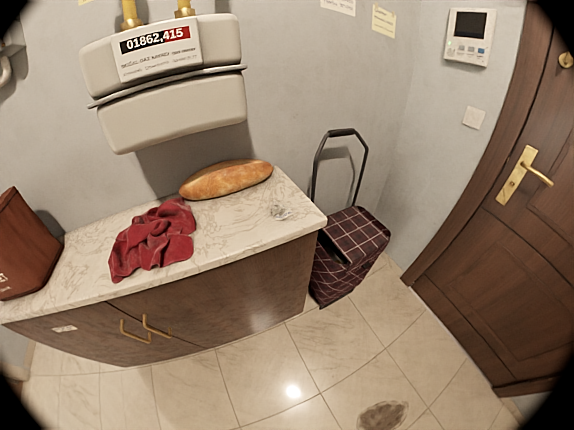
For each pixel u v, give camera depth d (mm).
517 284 368
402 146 846
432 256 811
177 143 444
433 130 646
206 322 518
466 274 623
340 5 350
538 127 229
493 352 423
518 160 332
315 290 870
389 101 667
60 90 199
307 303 1032
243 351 808
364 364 710
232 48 247
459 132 532
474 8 220
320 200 865
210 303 448
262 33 353
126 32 145
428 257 838
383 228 731
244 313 586
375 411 503
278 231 385
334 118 616
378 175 967
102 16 162
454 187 630
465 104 461
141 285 283
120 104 217
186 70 242
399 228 1031
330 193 867
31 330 182
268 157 605
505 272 427
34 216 236
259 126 524
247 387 654
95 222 420
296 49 412
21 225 186
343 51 459
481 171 481
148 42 172
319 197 848
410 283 1000
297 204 455
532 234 314
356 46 459
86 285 253
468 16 257
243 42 352
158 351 550
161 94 244
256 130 528
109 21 179
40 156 237
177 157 467
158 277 293
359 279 871
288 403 591
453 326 695
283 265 477
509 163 369
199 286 380
